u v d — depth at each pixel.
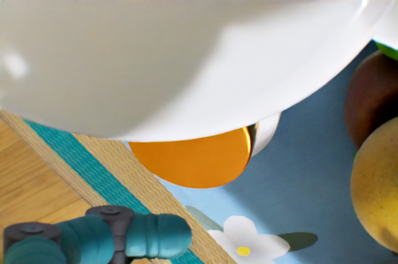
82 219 0.270
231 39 0.229
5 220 1.907
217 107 0.241
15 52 0.246
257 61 0.231
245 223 0.518
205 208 0.518
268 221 0.513
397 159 0.380
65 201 1.841
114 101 0.248
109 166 1.760
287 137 0.480
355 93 0.422
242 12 0.225
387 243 0.392
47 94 0.251
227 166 0.432
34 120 0.259
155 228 0.274
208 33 0.230
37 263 0.237
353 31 0.222
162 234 0.274
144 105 0.246
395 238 0.386
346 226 0.503
